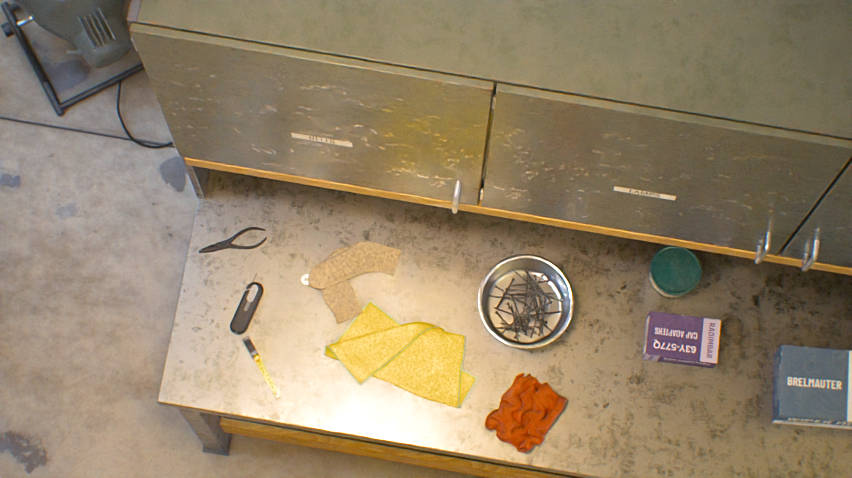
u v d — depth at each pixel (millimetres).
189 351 4432
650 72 3370
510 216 4130
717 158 3517
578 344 4440
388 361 4425
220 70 3515
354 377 4414
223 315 4453
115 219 5401
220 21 3390
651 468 4372
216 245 4483
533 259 4419
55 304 5342
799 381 4330
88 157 5444
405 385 4405
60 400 5278
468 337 4443
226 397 4407
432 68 3371
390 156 3858
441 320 4452
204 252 4486
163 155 5446
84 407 5273
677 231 4029
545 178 3822
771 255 4085
